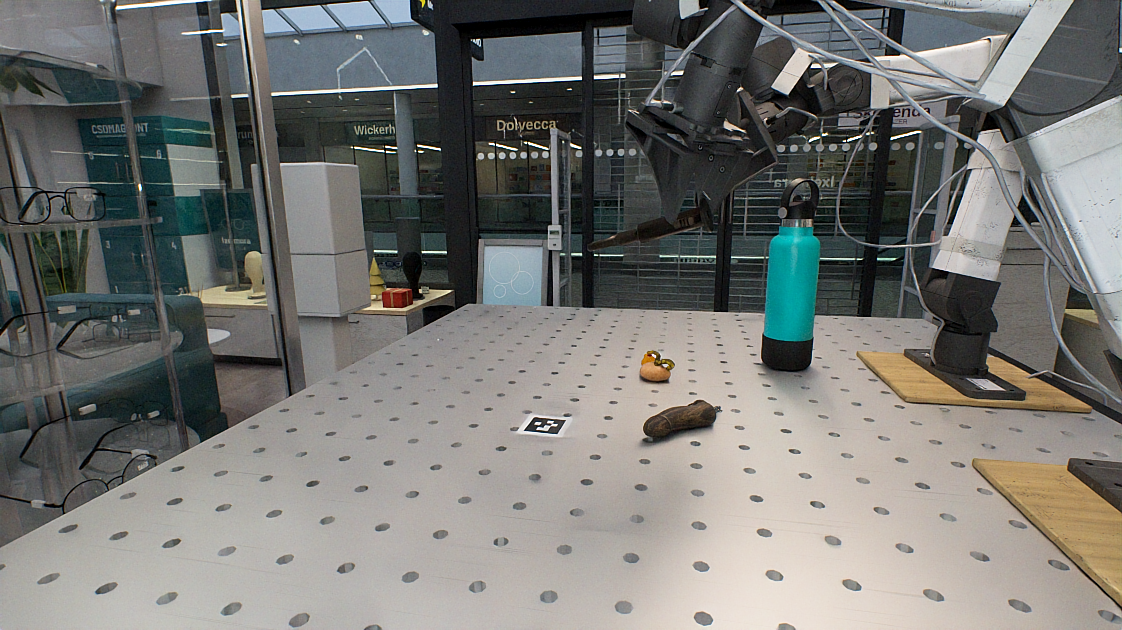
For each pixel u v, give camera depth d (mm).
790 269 811
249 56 832
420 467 559
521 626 353
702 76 524
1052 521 444
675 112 544
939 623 353
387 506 490
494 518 471
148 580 398
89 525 466
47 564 417
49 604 376
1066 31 378
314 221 2035
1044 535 442
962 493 503
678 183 543
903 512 475
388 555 424
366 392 772
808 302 821
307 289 2103
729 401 728
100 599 380
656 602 373
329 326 2164
